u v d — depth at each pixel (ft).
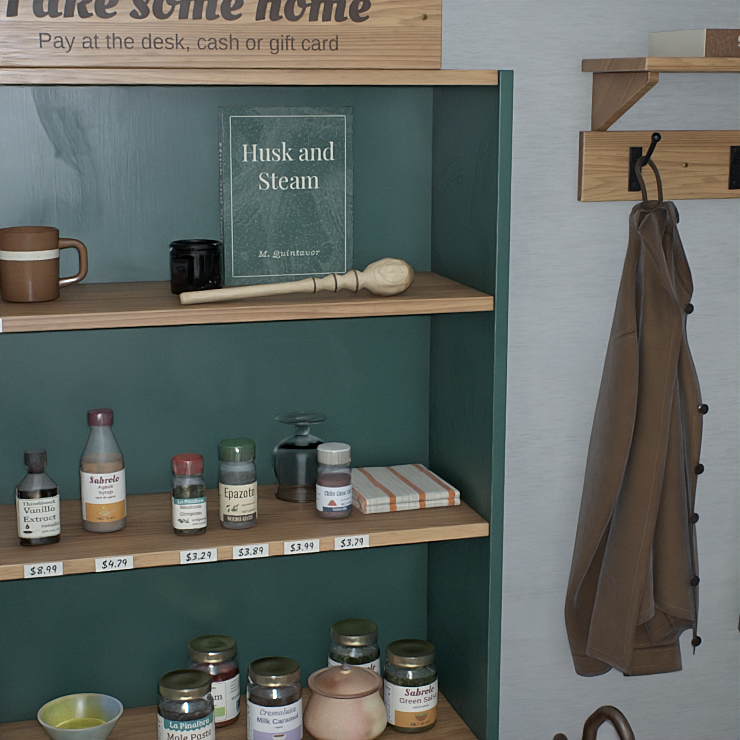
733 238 7.547
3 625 6.770
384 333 7.018
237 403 6.877
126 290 6.333
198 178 6.610
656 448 7.058
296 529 6.289
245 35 5.647
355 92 6.738
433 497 6.596
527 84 7.054
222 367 6.821
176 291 6.190
